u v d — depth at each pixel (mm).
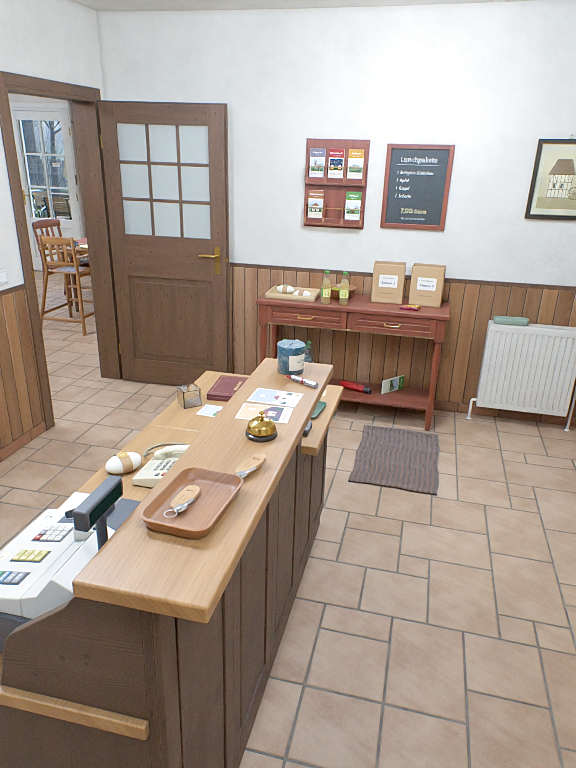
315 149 3942
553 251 3842
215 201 4098
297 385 1889
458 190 3847
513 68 3544
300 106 3896
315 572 2697
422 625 2420
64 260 6062
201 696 1354
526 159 3693
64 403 4346
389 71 3702
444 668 2227
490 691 2142
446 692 2131
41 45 3502
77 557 1253
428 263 4054
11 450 3620
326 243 4173
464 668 2233
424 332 3818
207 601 990
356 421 4189
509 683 2177
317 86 3830
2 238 3353
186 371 4629
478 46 3547
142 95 4118
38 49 3481
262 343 4131
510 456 3771
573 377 3964
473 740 1967
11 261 3443
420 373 4341
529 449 3867
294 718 2020
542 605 2550
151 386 4689
